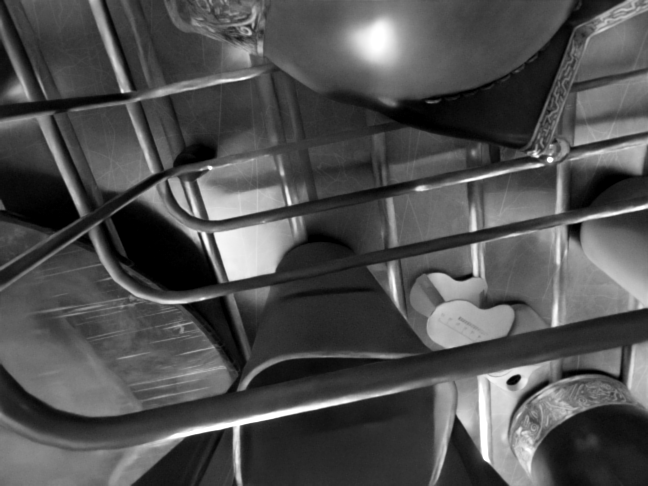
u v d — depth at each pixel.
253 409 0.075
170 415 0.075
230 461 0.124
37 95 0.097
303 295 0.137
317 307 0.128
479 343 0.077
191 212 0.188
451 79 0.091
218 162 0.157
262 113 0.176
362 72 0.088
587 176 0.197
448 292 0.213
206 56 0.166
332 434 0.152
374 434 0.151
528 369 0.207
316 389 0.075
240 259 0.201
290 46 0.089
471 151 0.186
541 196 0.200
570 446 0.211
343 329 0.116
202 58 0.166
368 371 0.076
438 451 0.121
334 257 0.174
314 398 0.074
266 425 0.146
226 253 0.199
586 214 0.119
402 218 0.199
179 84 0.146
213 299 0.208
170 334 0.210
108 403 0.223
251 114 0.176
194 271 0.202
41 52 0.161
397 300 0.213
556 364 0.238
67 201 0.184
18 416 0.072
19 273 0.081
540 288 0.220
